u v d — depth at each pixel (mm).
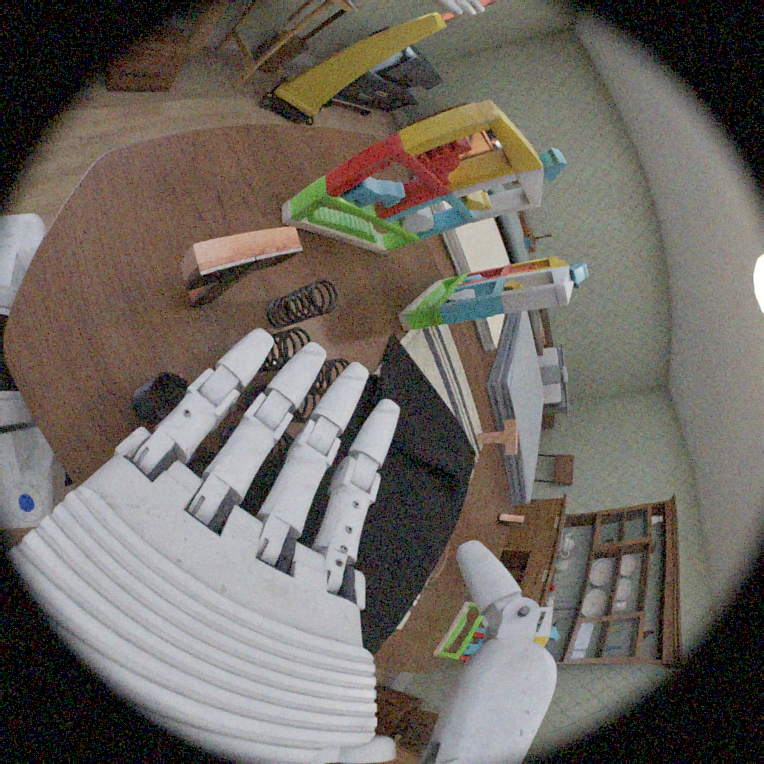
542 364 1684
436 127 128
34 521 127
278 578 53
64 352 76
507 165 161
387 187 197
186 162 133
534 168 156
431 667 322
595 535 1531
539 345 1250
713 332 1040
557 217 2241
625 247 1987
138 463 54
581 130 1498
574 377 3073
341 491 97
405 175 408
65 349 77
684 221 1044
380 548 260
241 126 167
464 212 236
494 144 1804
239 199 177
